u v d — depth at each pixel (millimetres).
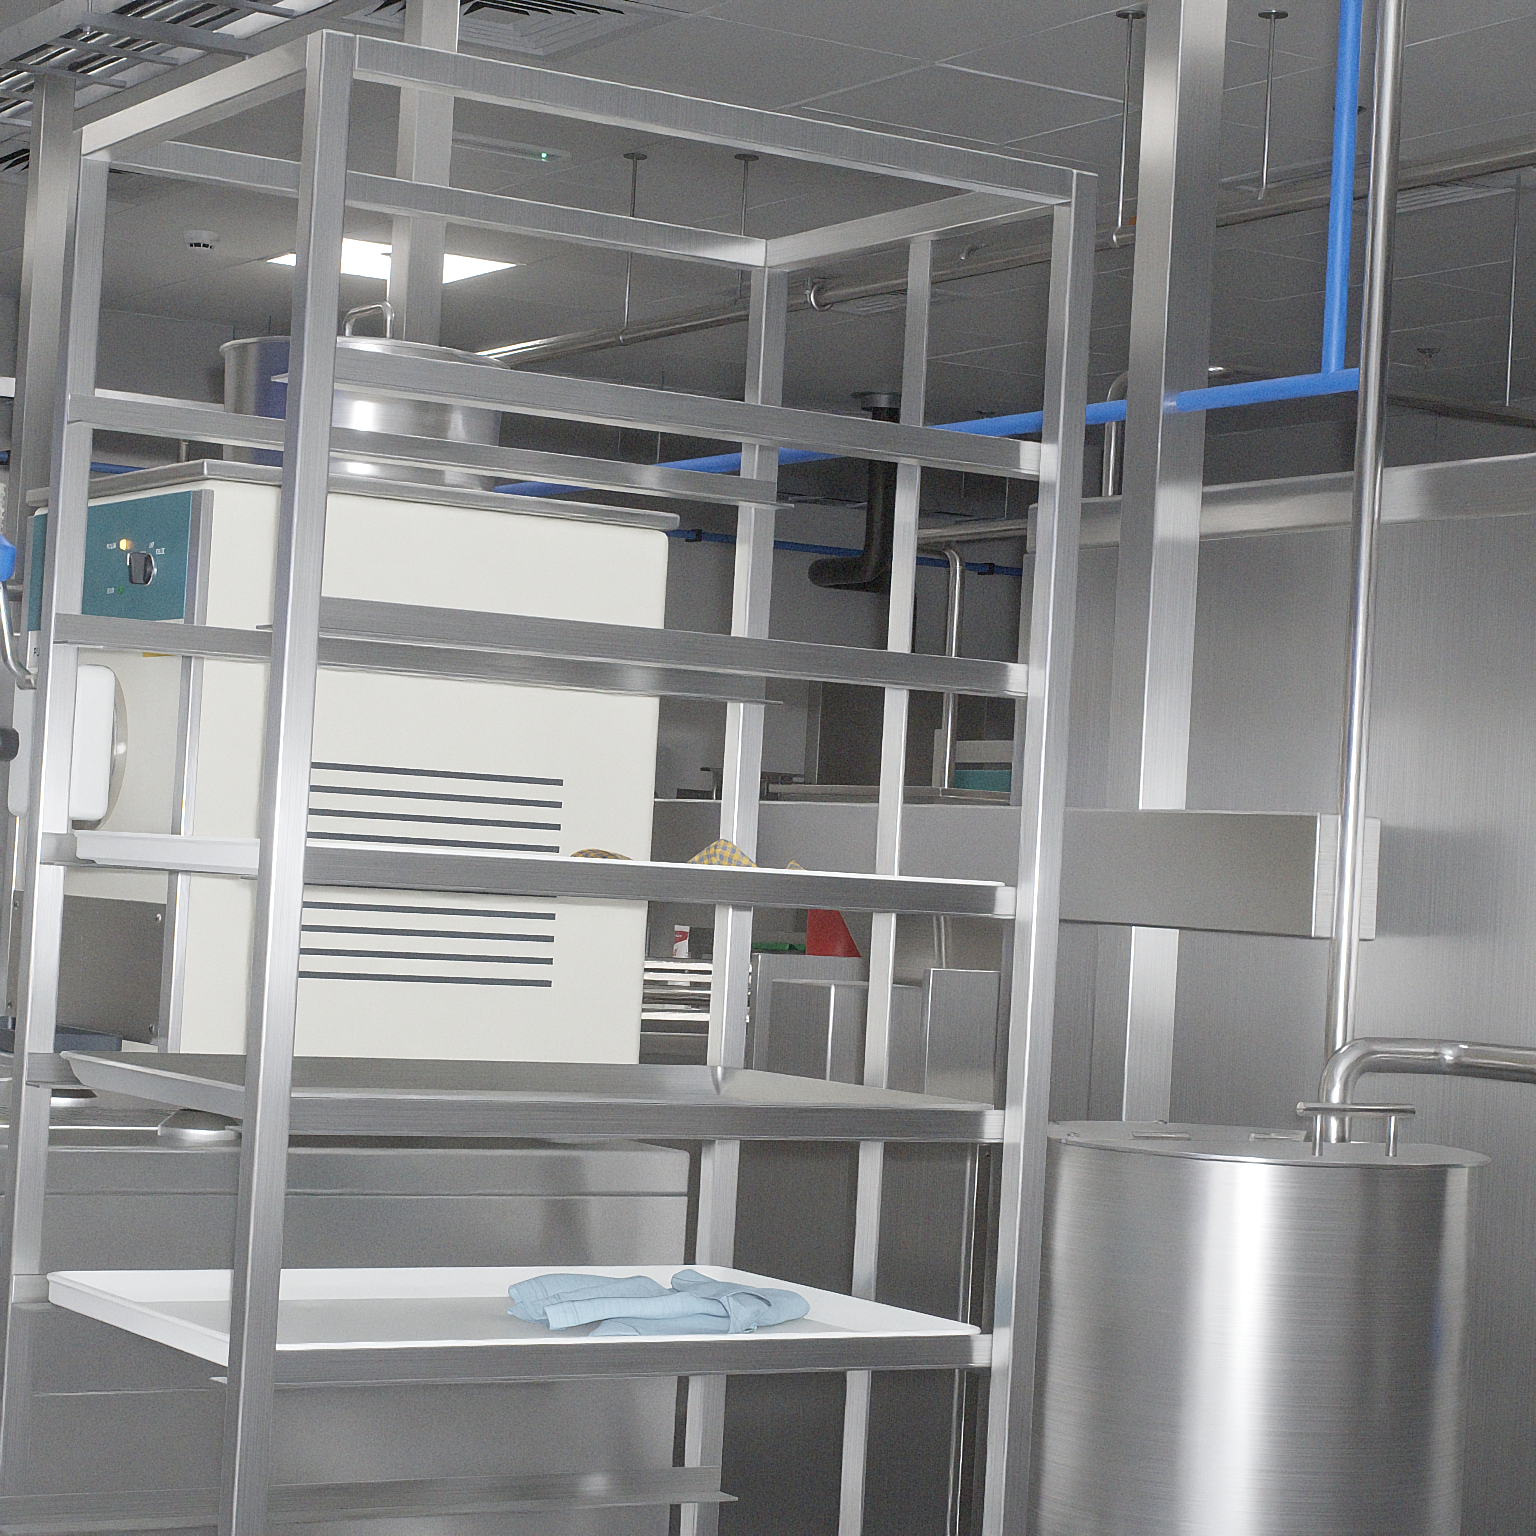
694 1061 6670
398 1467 3073
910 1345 2693
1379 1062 3229
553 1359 2534
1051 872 2729
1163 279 3687
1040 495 2748
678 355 12253
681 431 2606
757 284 3127
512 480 12749
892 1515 4629
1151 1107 3672
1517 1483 3395
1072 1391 2972
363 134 8810
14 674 3171
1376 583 3432
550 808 3217
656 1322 2784
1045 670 2728
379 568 3128
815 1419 4798
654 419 2575
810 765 13337
